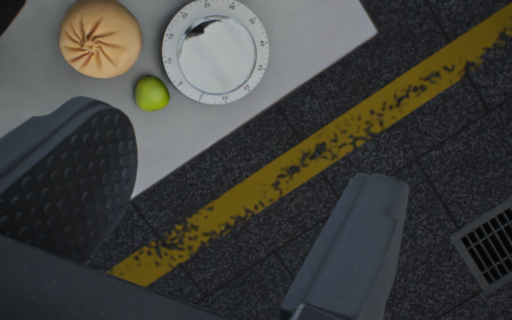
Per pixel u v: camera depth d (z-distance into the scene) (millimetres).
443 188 1667
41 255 118
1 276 114
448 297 1755
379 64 1564
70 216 168
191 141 560
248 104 556
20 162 150
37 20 522
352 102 1583
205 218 1627
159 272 1656
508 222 1710
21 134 158
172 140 559
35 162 151
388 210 138
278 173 1613
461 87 1599
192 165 1589
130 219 1612
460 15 1550
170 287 1672
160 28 532
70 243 169
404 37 1552
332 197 1646
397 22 1541
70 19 495
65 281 113
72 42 493
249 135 1582
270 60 548
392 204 140
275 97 557
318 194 1640
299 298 119
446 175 1658
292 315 115
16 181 146
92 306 109
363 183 145
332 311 116
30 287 112
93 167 170
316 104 1576
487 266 1836
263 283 1693
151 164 563
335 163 1622
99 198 178
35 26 523
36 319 107
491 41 1572
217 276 1676
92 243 180
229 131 561
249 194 1621
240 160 1597
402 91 1588
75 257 173
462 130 1629
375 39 1547
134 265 1644
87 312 108
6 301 110
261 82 552
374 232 132
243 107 557
